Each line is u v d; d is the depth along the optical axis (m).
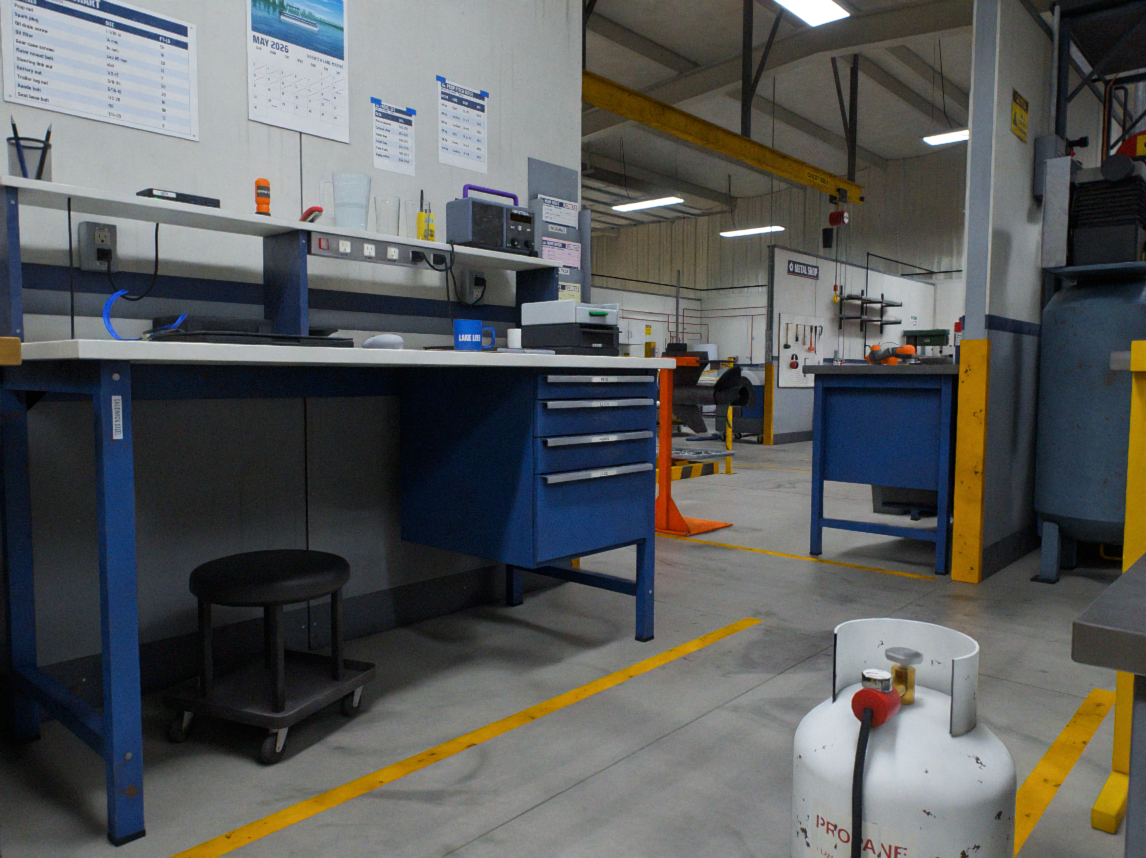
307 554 2.064
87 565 2.072
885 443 3.767
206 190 2.243
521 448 2.259
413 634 2.721
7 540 1.857
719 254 16.967
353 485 2.633
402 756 1.852
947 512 3.556
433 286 2.828
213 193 2.257
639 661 2.477
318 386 2.417
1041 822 1.592
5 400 1.840
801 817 1.234
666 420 4.480
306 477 2.514
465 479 2.420
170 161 2.170
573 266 3.289
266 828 1.554
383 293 2.680
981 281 3.355
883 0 8.532
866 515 5.114
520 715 2.077
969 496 3.423
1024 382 3.806
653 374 2.613
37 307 1.963
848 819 1.147
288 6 2.386
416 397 2.554
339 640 2.049
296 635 2.511
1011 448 3.700
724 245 16.901
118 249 2.088
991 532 3.536
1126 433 3.218
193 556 2.267
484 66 2.946
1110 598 0.858
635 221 15.794
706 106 11.438
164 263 2.172
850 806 1.144
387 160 2.664
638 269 18.380
